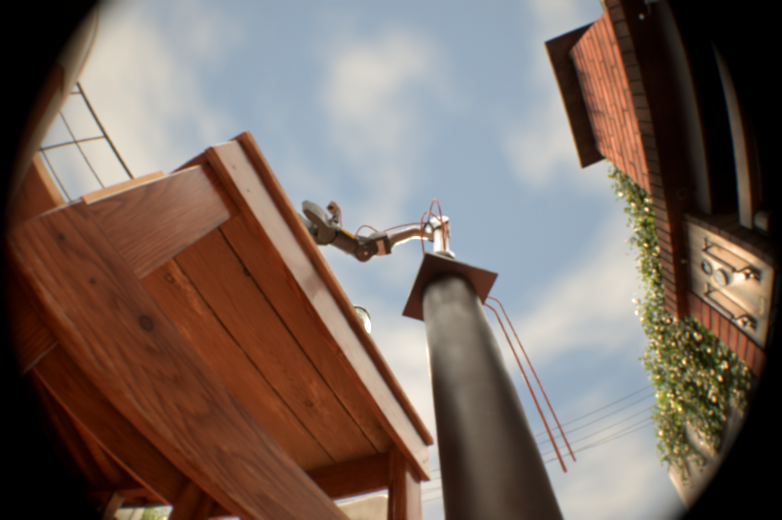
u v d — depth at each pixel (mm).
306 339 804
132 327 283
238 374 858
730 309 1358
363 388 709
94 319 251
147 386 274
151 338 298
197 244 712
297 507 378
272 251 588
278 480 371
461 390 433
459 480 334
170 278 749
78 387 858
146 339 292
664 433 4338
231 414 351
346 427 923
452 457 364
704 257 1453
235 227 694
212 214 489
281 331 797
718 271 1362
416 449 836
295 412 906
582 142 2894
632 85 1377
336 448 962
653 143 1414
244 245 710
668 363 3888
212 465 300
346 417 906
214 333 807
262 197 613
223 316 785
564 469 414
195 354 340
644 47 1239
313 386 864
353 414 901
